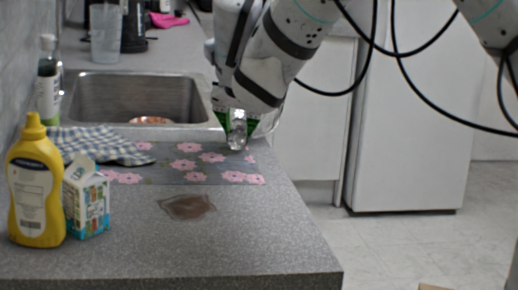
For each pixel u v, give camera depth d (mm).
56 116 1358
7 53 1317
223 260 997
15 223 960
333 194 3573
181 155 1388
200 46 2451
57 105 1360
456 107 3352
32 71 1711
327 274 995
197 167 1334
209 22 3028
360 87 3313
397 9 3115
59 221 967
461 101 3349
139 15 2239
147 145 1423
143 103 2008
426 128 3347
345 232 3263
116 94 1981
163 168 1311
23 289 889
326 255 1042
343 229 3292
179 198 1189
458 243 3250
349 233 3256
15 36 1414
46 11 1993
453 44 3240
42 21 1900
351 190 3429
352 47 3271
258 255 1022
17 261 924
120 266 948
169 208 1145
